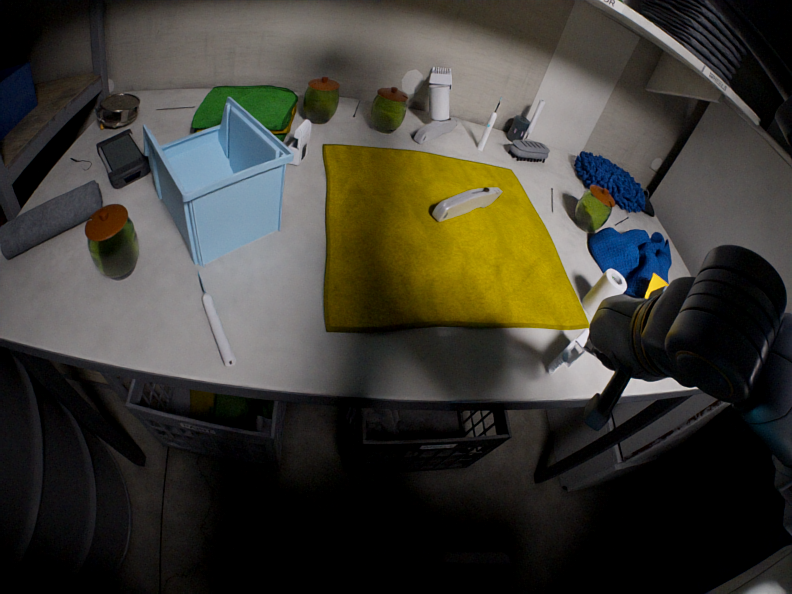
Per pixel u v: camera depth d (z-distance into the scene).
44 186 0.469
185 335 0.404
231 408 1.115
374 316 0.481
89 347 0.352
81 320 0.366
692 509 1.093
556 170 0.879
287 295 0.474
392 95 0.701
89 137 0.575
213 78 0.752
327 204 0.583
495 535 1.140
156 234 0.476
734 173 0.683
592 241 0.698
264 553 0.945
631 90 0.806
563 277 0.620
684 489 1.370
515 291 0.570
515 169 0.814
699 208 0.824
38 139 0.468
